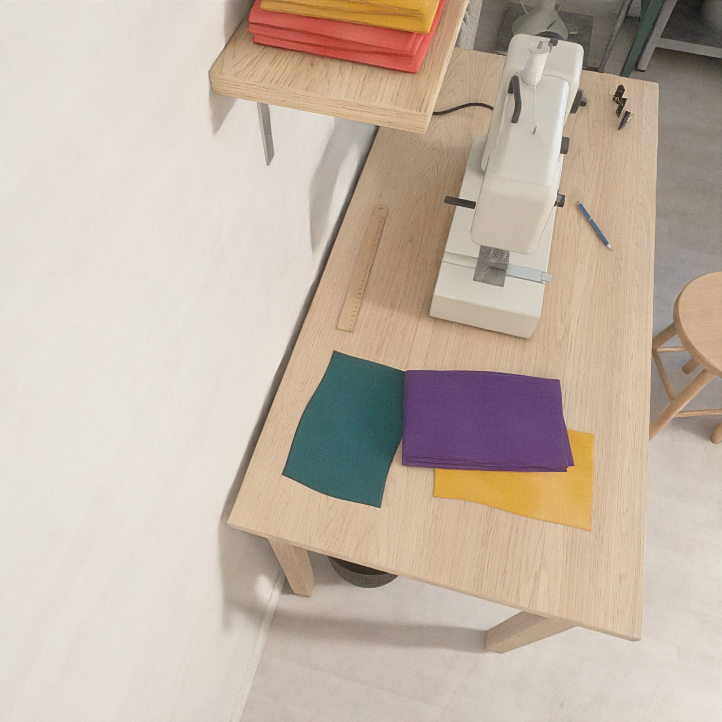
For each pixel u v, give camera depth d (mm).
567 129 1325
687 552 1602
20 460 403
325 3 506
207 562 885
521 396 956
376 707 1410
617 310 1079
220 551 940
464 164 1264
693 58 2718
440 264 1126
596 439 952
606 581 843
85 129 387
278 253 864
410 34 516
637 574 848
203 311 648
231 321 741
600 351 1035
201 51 509
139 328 519
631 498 904
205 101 538
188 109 511
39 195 360
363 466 923
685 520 1646
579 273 1121
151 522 646
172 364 603
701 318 1440
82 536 508
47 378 410
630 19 2867
